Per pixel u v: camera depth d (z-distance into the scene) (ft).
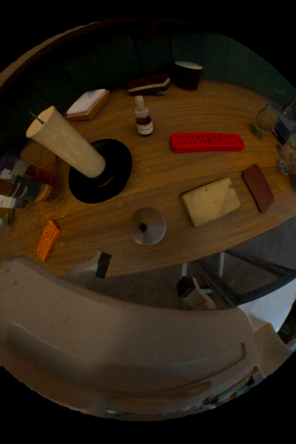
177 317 0.188
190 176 0.723
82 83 0.663
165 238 0.732
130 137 0.799
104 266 0.293
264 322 0.499
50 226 0.817
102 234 0.794
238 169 0.667
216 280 1.141
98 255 0.312
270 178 0.608
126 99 0.835
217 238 0.680
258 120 0.610
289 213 0.553
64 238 0.844
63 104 0.846
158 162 0.759
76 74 0.508
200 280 3.429
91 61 0.402
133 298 3.731
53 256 0.859
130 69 0.629
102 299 0.179
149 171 0.765
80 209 0.829
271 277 2.839
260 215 0.626
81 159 0.452
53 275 0.173
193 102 0.734
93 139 0.850
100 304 0.168
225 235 0.672
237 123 0.663
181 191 0.729
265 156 0.615
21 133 0.869
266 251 3.012
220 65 0.382
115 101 0.852
